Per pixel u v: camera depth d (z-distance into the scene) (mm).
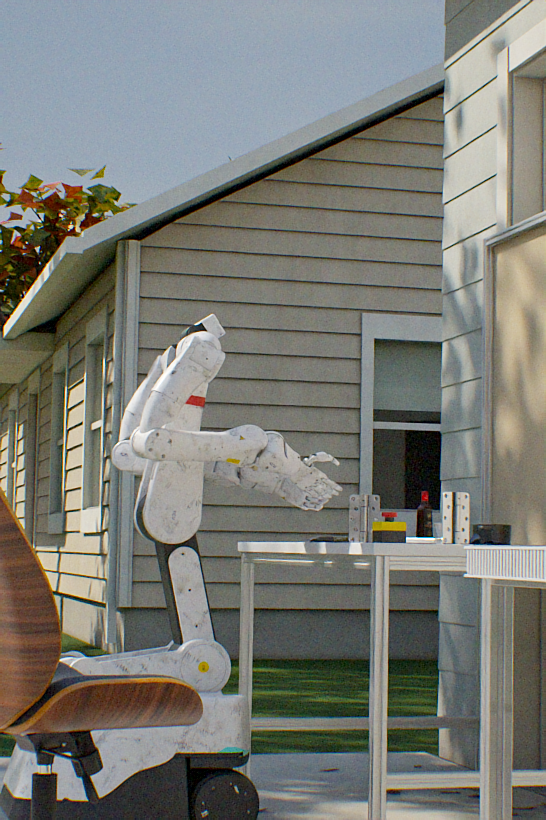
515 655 5502
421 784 4040
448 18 6338
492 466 5570
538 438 5223
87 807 4156
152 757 4192
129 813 4147
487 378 5590
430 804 4969
